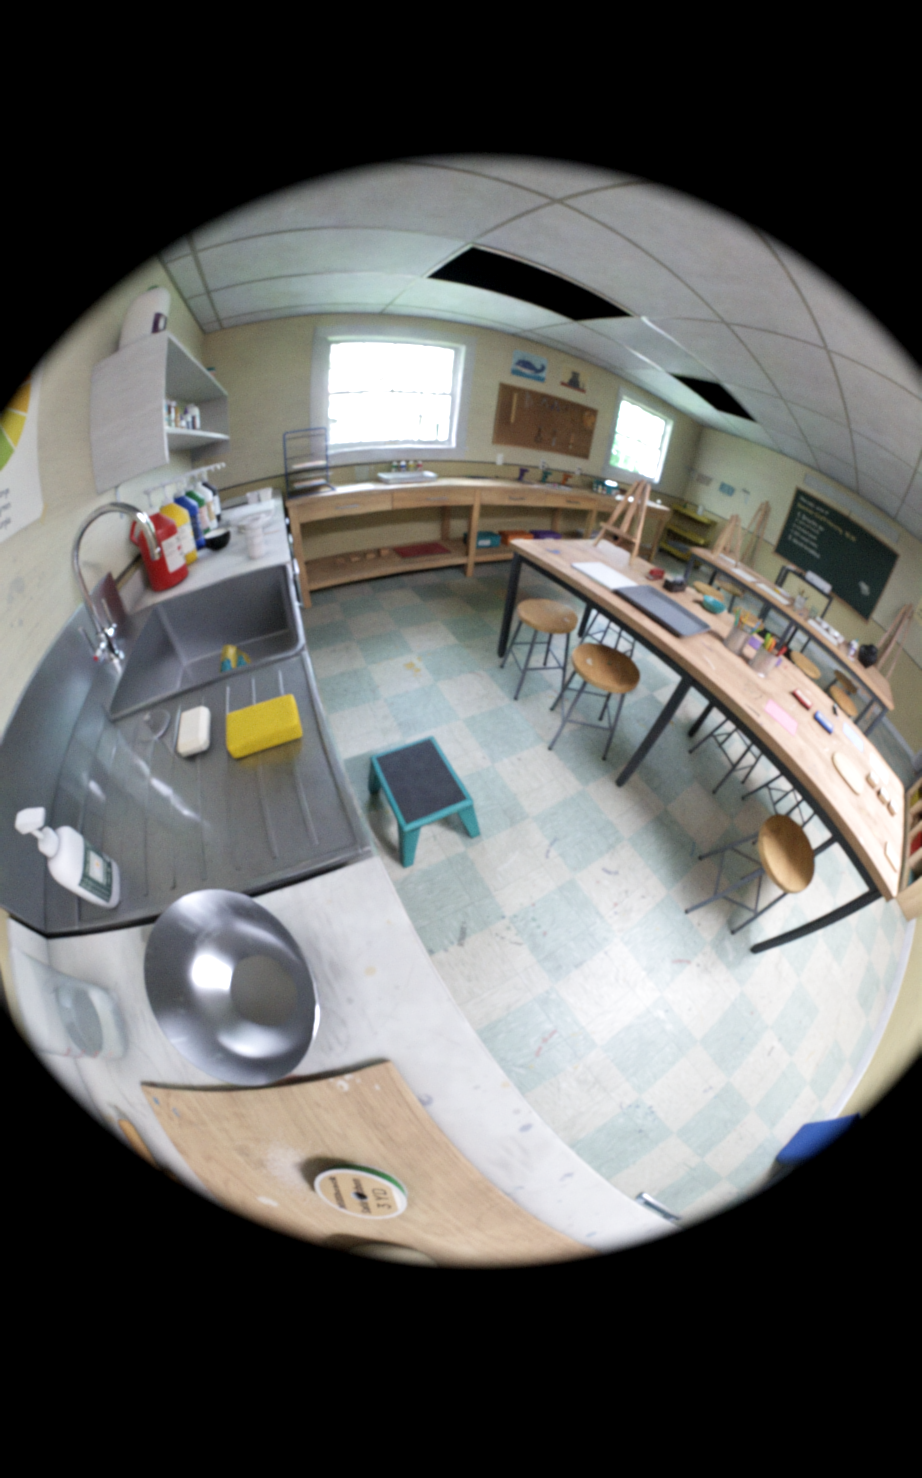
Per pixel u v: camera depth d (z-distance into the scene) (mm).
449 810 1083
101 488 393
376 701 1744
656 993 838
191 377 589
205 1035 130
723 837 1318
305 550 2551
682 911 1071
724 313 497
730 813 1417
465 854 1223
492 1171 93
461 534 3233
